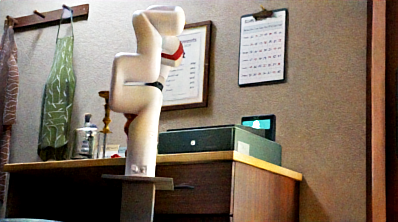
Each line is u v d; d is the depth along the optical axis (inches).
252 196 106.01
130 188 94.51
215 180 103.22
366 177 112.61
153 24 102.42
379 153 115.42
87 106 147.41
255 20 129.73
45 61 156.64
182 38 137.37
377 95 116.75
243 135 107.30
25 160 153.59
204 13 136.40
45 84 150.68
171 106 135.18
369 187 112.04
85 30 152.17
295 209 116.65
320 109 119.52
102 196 138.85
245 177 104.83
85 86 148.86
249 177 105.75
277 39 126.46
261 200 108.05
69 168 118.80
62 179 132.31
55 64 150.45
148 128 96.48
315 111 119.93
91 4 152.80
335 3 122.15
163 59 116.09
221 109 129.87
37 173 126.34
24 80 158.89
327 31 121.84
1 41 161.36
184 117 133.87
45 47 157.54
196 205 104.06
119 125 141.84
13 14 165.27
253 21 129.91
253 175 106.73
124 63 98.19
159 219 107.00
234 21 132.35
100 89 146.48
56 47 152.74
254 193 106.55
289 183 115.72
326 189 116.09
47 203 132.34
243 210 103.64
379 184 114.30
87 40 151.27
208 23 134.59
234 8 132.96
